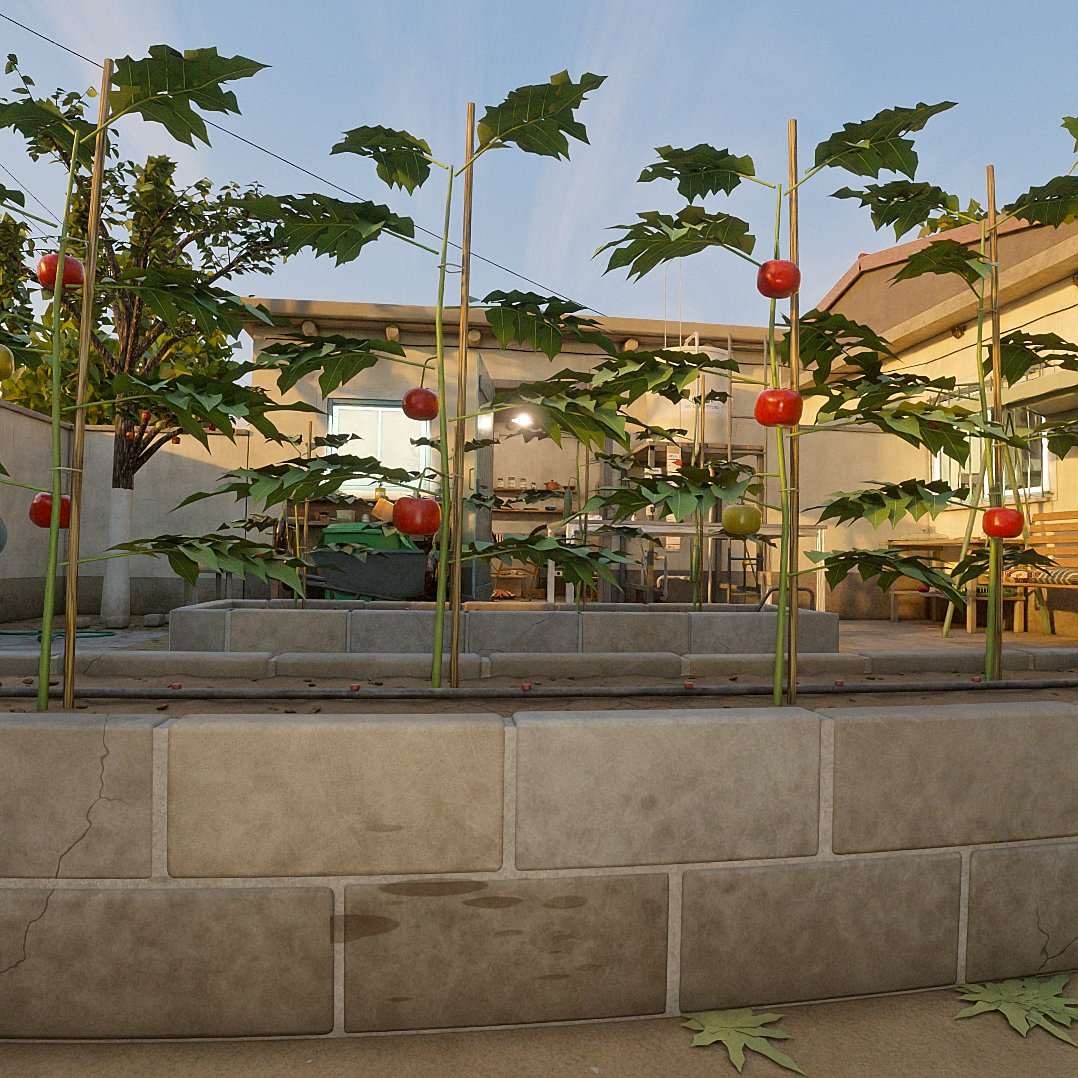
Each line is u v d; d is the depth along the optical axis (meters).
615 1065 0.764
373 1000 0.803
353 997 0.801
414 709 1.053
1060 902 0.918
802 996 0.868
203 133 1.076
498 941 0.824
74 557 1.005
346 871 0.803
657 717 0.864
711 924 0.856
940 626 6.132
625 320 6.460
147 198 4.302
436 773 0.820
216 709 1.027
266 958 0.785
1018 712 0.923
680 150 1.213
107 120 1.018
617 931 0.843
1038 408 5.556
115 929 0.765
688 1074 0.750
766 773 0.872
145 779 0.779
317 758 0.803
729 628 2.585
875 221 1.514
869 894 0.884
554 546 1.238
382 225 1.159
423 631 2.444
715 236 1.099
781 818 0.873
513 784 0.835
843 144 1.088
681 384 1.092
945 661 1.491
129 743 0.779
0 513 5.113
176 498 6.189
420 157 1.287
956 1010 0.853
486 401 5.992
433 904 0.816
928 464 7.132
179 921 0.775
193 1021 0.772
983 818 0.908
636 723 0.854
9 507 5.225
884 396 1.425
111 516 5.350
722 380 6.024
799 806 0.876
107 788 0.774
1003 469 6.054
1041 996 0.866
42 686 0.981
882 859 0.890
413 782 0.816
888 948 0.885
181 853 0.780
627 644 2.534
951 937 0.897
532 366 6.639
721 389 6.013
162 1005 0.769
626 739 0.851
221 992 0.778
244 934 0.783
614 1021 0.841
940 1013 0.848
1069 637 5.389
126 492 5.391
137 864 0.775
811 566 6.930
